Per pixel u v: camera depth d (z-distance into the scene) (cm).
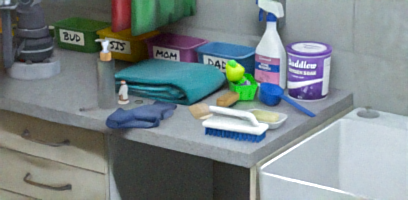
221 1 356.6
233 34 357.9
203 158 369.7
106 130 314.0
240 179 371.7
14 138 340.9
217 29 360.6
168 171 352.9
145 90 330.1
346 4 332.4
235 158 292.0
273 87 328.3
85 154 326.5
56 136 330.9
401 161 320.9
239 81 330.2
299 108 318.4
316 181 318.5
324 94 330.7
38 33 348.0
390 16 325.7
